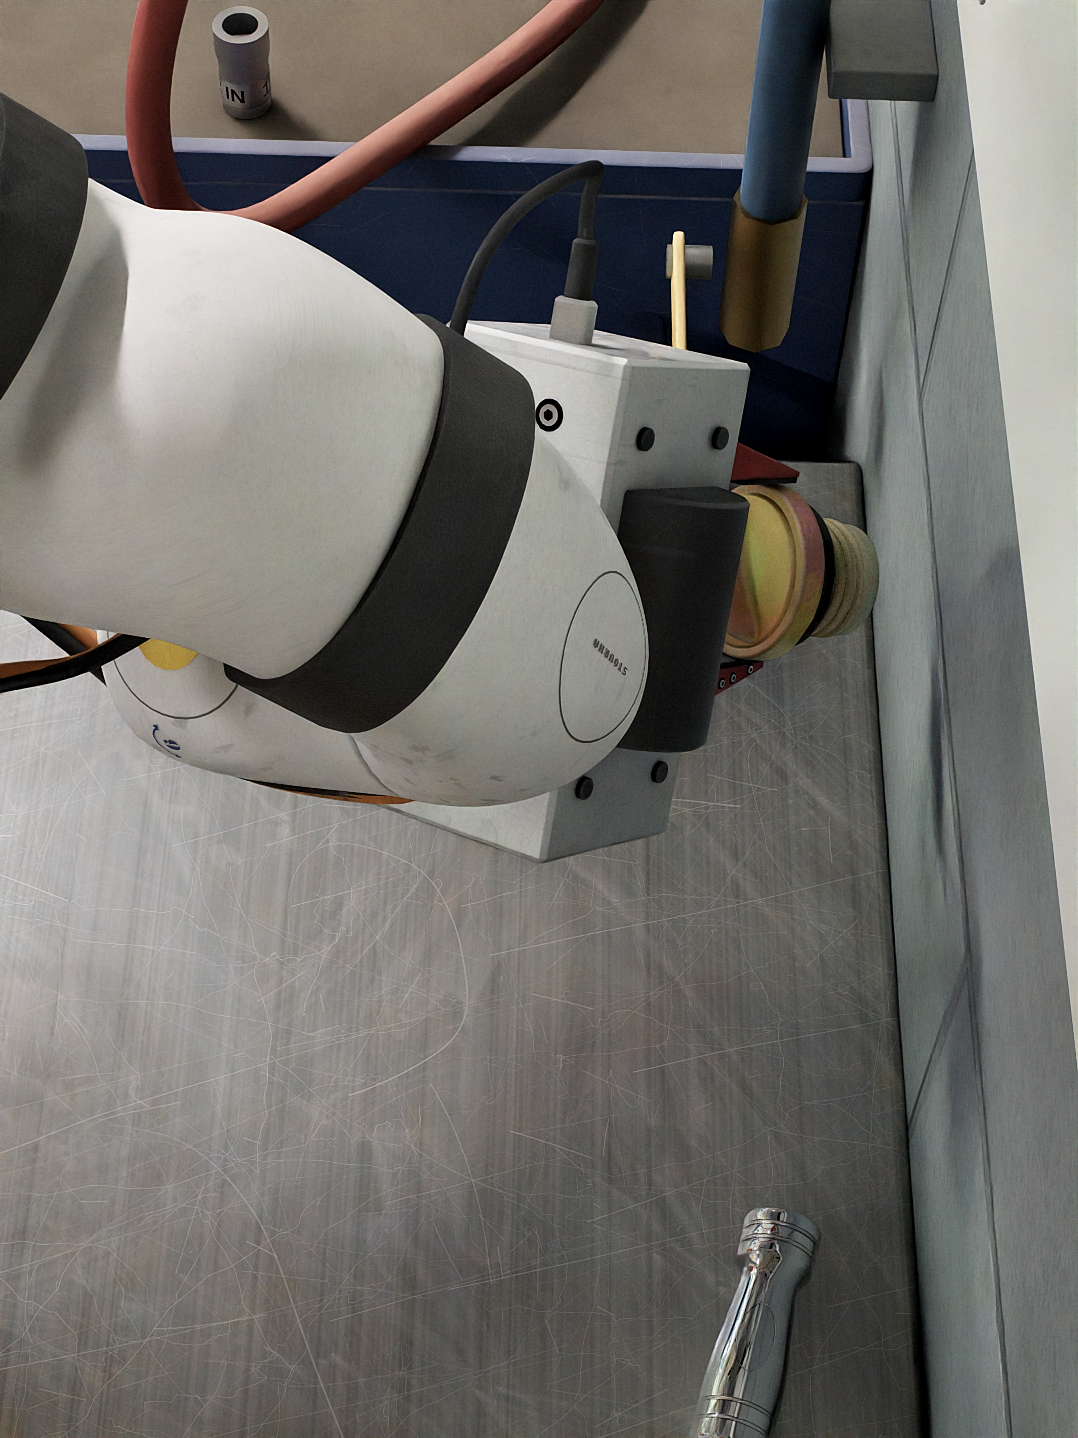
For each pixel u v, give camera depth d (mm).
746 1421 738
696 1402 776
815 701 924
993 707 706
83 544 476
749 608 763
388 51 1024
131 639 550
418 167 980
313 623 489
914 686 845
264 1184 813
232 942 862
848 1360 785
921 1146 804
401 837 887
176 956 858
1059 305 545
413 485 492
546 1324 789
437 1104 830
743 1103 833
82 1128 822
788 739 914
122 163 981
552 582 536
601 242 1010
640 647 572
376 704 505
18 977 852
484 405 504
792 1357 785
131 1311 788
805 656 935
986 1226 694
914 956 829
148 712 580
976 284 751
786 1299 764
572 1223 808
